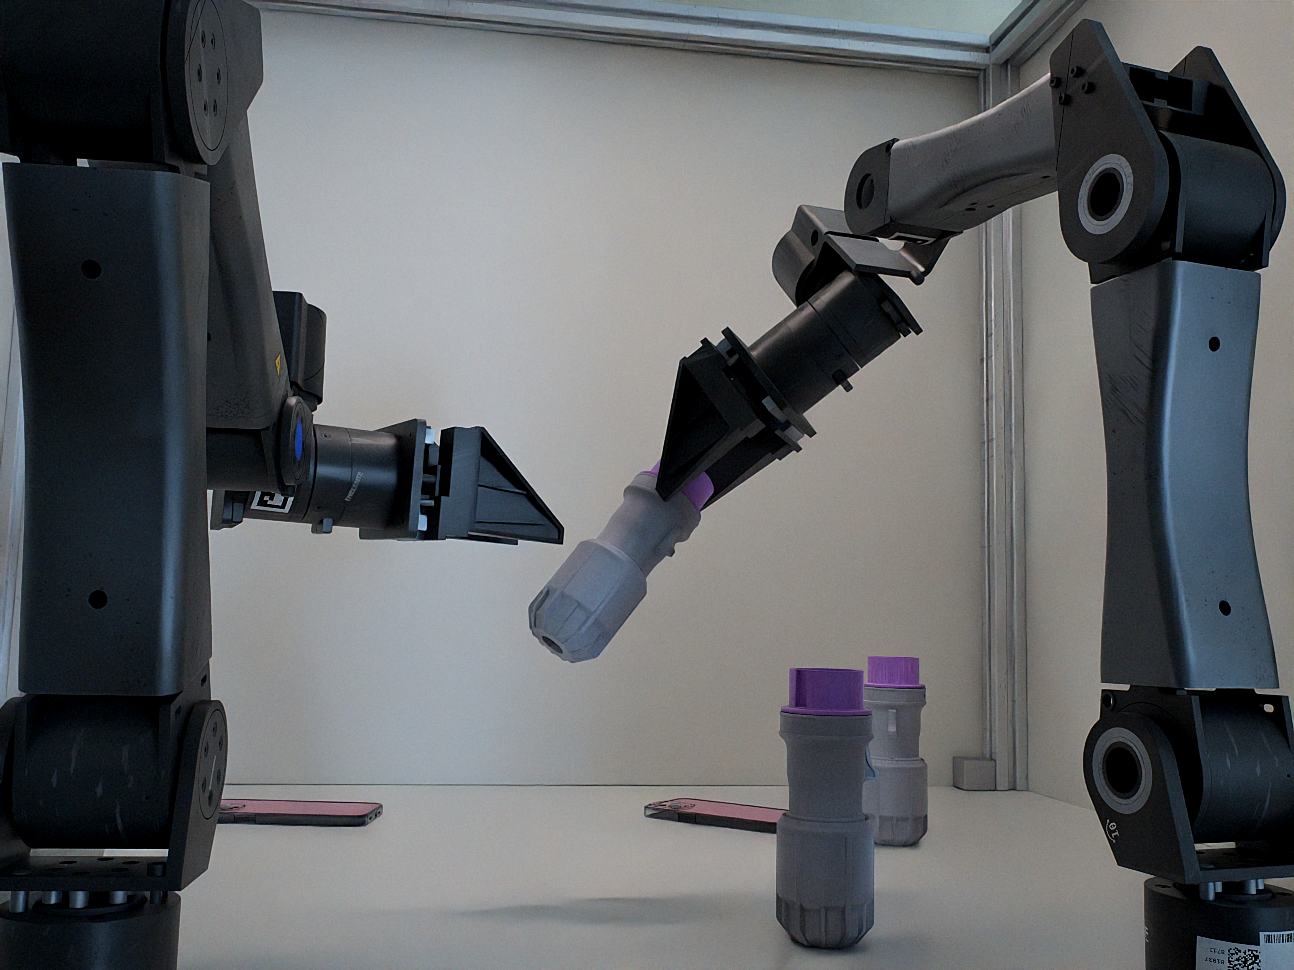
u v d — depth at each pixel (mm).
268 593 1375
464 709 1395
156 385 444
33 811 447
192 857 458
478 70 1482
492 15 1453
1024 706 1459
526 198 1474
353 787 1345
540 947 711
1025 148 644
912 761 1067
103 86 411
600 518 1444
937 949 728
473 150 1470
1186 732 521
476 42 1486
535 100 1489
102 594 456
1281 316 1034
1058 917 816
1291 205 1027
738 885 892
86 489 447
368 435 755
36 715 455
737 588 1461
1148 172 544
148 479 449
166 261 432
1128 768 543
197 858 465
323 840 1029
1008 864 995
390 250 1441
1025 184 680
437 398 1430
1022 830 1165
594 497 1446
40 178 418
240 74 488
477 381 1440
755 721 1446
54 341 436
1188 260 568
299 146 1438
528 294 1461
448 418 1429
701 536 1461
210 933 725
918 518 1507
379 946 705
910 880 924
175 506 452
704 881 903
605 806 1252
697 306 1492
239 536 1377
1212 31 1148
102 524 448
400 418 1421
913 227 800
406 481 742
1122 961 711
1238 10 1110
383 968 662
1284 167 1038
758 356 848
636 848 1026
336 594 1387
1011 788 1454
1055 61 610
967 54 1544
